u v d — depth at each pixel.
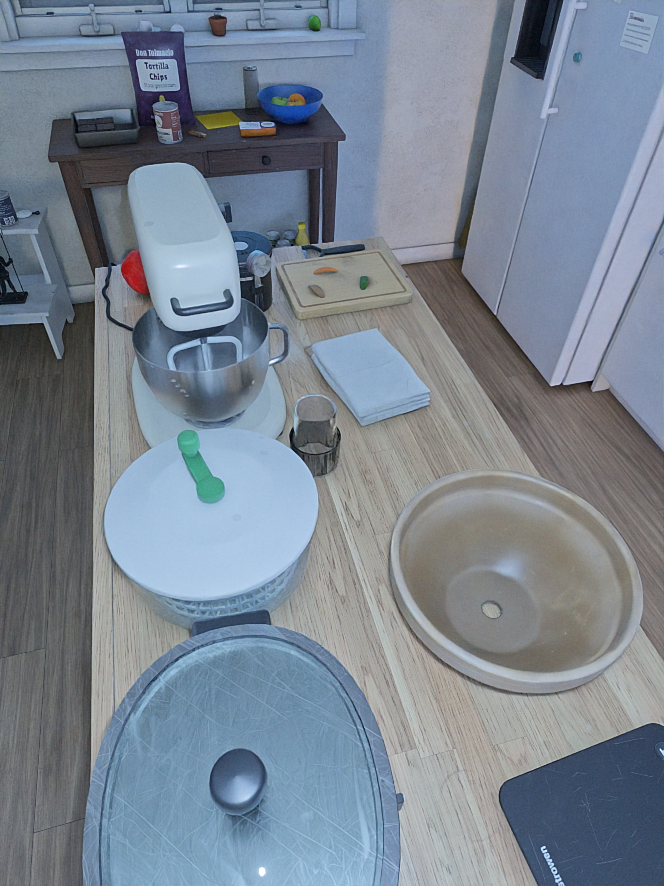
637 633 0.777
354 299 1.259
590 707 0.711
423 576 0.776
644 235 2.015
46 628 1.723
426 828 0.622
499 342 2.715
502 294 2.686
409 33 2.422
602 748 0.663
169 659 0.549
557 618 0.759
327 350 1.103
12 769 1.471
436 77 2.566
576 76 1.991
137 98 2.189
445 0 2.374
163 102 2.139
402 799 0.580
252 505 0.719
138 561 0.676
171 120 2.111
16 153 2.361
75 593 1.801
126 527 0.704
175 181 0.878
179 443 0.733
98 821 0.461
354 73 2.472
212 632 0.570
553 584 0.787
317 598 0.801
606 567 0.734
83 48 2.121
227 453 0.777
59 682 1.618
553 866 0.588
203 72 2.331
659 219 1.984
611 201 1.930
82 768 1.475
